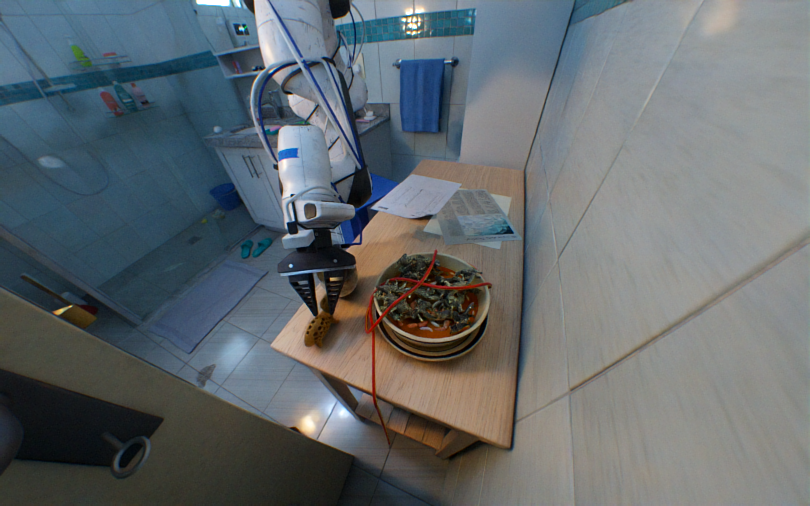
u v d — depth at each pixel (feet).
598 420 0.519
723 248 0.332
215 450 0.859
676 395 0.350
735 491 0.240
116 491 0.558
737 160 0.333
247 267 5.647
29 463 0.406
